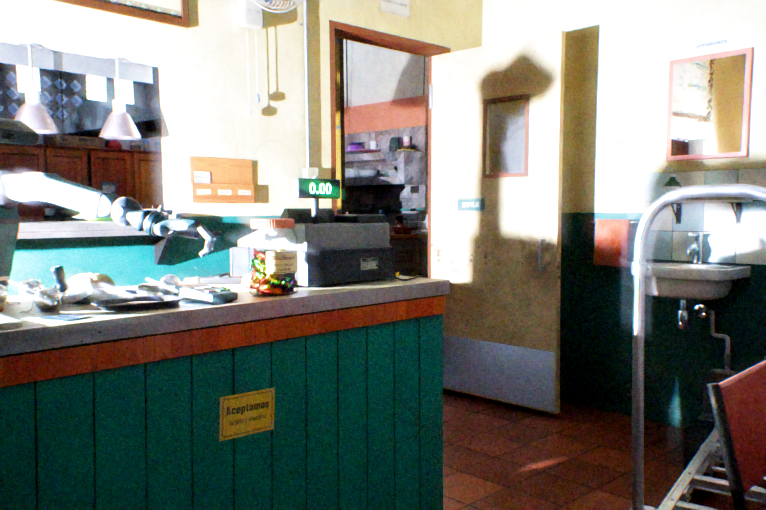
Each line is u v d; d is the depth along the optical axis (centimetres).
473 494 291.3
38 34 275.1
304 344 182.0
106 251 295.4
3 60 281.5
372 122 775.8
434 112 438.4
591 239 409.5
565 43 415.7
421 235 638.9
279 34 349.3
